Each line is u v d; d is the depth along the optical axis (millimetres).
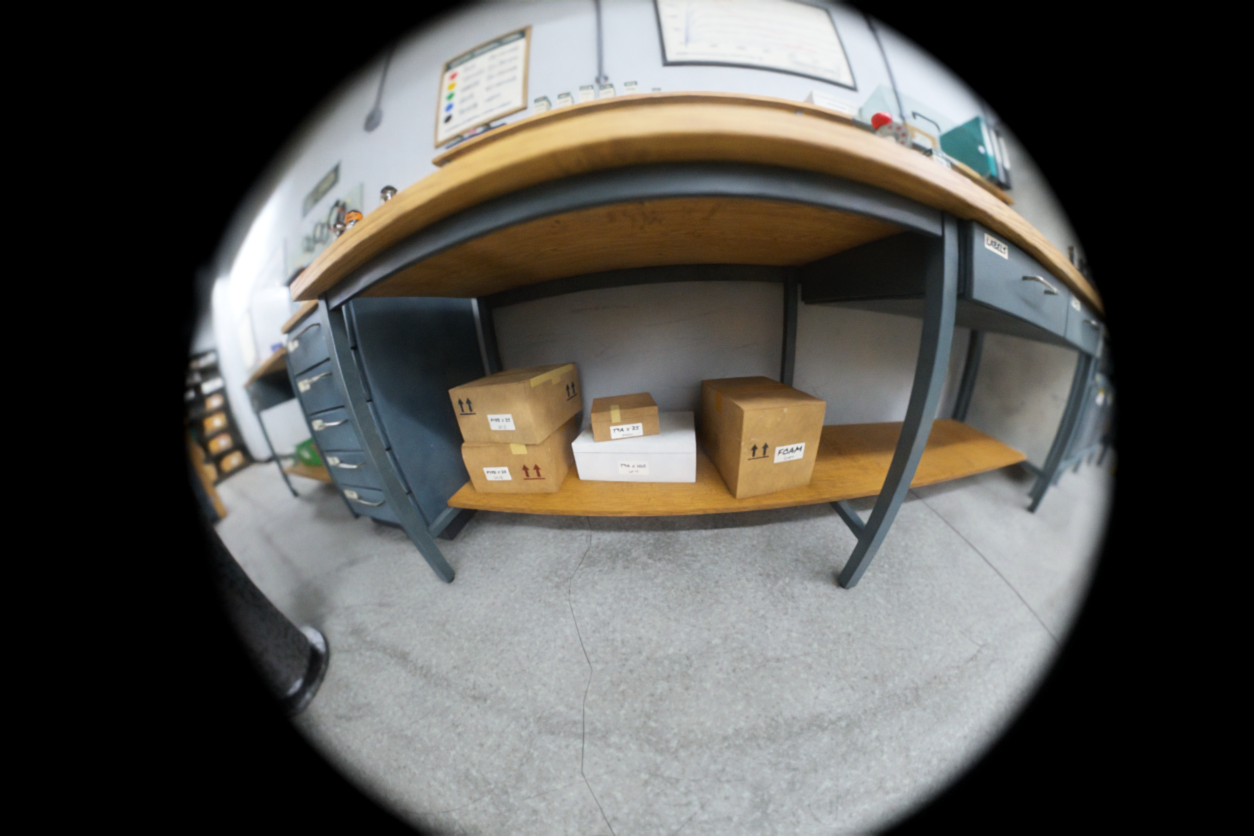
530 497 703
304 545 591
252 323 856
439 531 609
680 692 376
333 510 860
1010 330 381
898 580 493
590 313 938
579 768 238
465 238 264
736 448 610
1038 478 475
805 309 881
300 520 730
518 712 322
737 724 302
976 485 711
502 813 134
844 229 375
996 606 284
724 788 198
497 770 207
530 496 707
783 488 650
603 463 746
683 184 235
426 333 692
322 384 484
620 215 377
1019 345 549
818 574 588
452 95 480
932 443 754
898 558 555
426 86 423
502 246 421
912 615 391
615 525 869
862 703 269
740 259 716
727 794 187
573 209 260
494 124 593
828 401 1024
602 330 963
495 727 284
